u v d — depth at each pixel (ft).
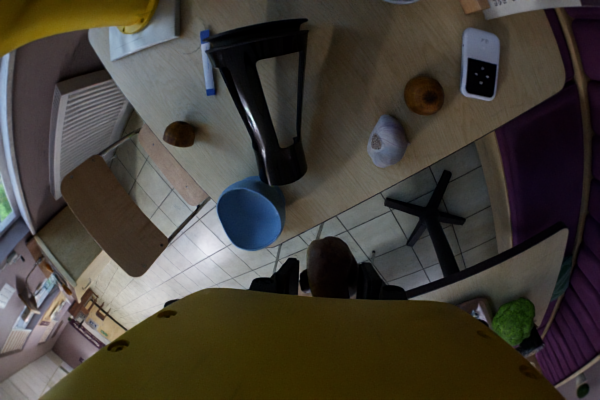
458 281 1.496
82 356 13.119
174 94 1.000
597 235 1.472
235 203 1.298
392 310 0.194
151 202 4.968
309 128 1.038
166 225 5.363
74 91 1.468
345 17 0.726
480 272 1.414
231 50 0.546
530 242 1.235
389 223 4.232
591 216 1.614
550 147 1.532
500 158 1.986
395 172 1.097
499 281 1.450
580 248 2.004
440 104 0.790
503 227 2.997
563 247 1.152
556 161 1.596
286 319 0.164
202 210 4.792
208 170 1.255
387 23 0.713
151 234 2.146
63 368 8.522
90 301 16.809
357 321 0.167
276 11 0.737
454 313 0.182
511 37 0.588
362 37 0.767
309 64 0.866
